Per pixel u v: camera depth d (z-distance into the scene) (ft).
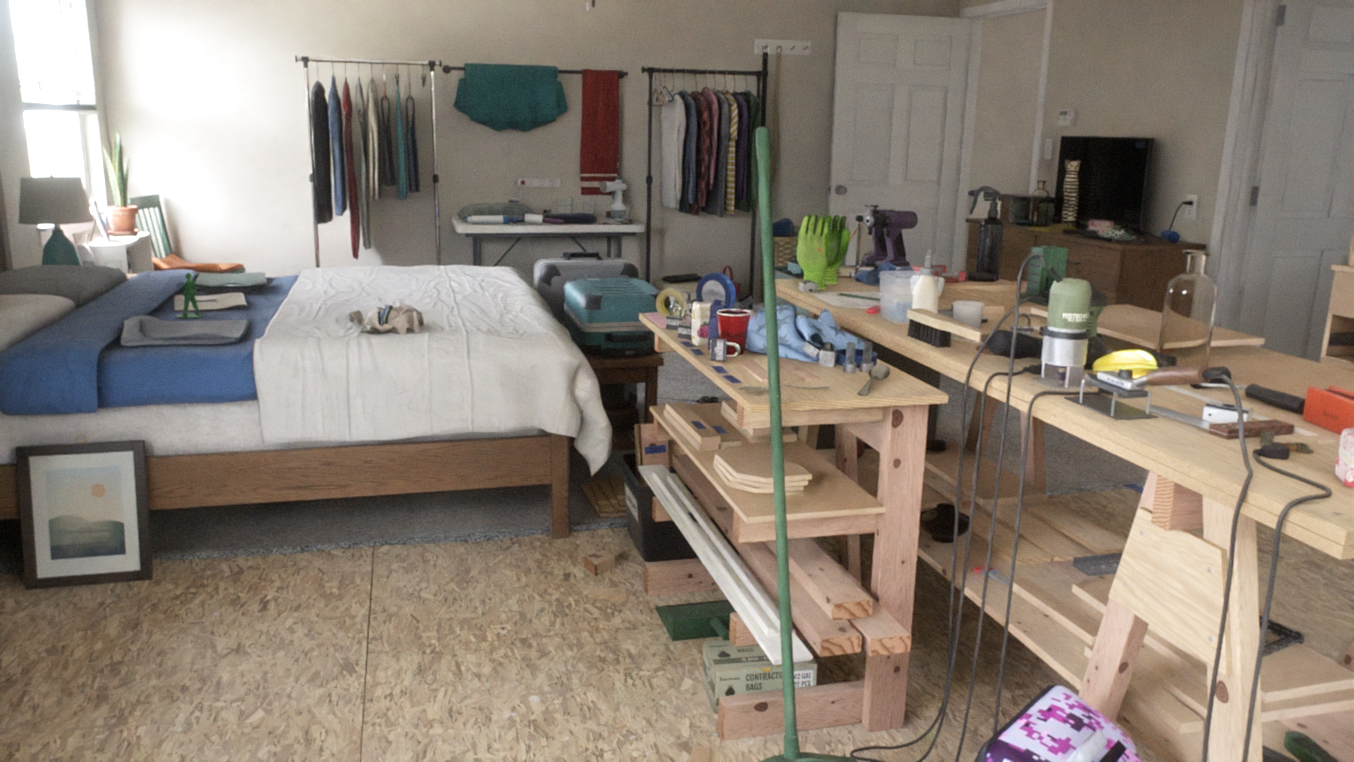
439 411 10.296
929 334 7.530
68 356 9.424
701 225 22.678
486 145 21.192
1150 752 7.509
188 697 7.990
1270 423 5.426
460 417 10.358
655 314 9.582
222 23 19.522
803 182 23.015
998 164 24.060
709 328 8.115
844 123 22.317
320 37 19.983
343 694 8.071
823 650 6.838
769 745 7.509
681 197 21.271
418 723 7.702
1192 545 5.181
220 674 8.327
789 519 7.070
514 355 10.335
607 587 10.016
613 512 11.869
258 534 11.133
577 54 21.212
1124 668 5.868
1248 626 4.982
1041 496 9.502
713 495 9.439
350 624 9.190
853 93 22.248
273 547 10.788
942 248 23.662
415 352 10.156
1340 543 4.142
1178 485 5.140
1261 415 5.778
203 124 19.840
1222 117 15.718
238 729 7.585
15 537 10.937
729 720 7.516
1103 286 16.214
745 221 22.899
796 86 22.474
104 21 19.049
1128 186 17.071
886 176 22.903
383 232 21.098
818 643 6.860
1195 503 5.192
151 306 11.705
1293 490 4.575
